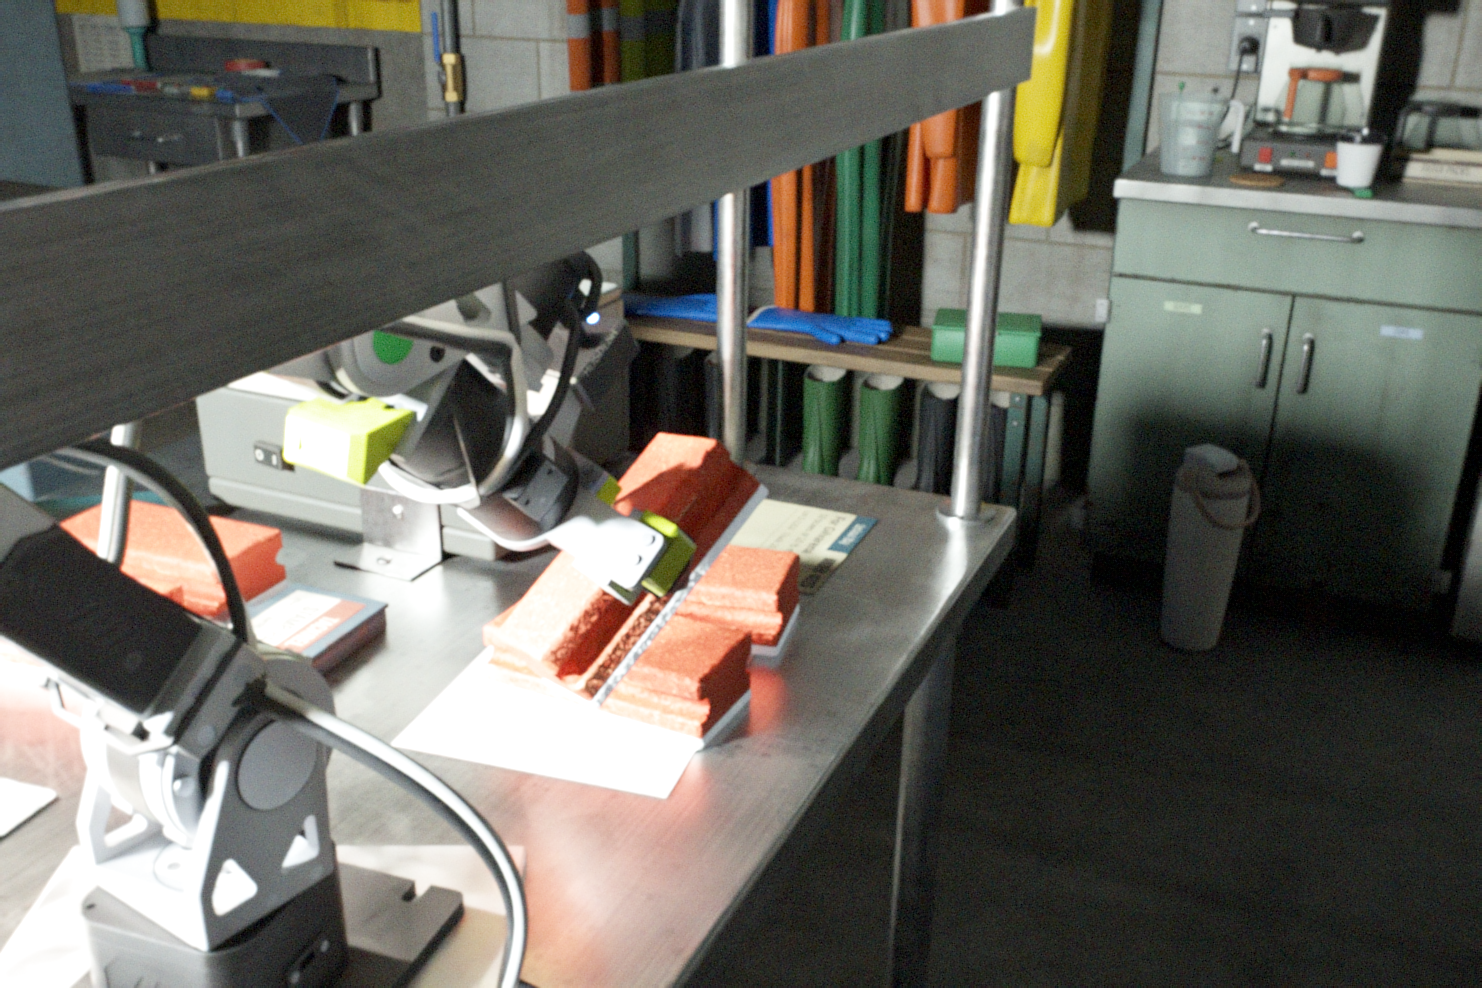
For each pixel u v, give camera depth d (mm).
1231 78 3126
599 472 672
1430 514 2677
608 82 3387
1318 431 2709
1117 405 2855
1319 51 2697
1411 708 2592
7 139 1386
